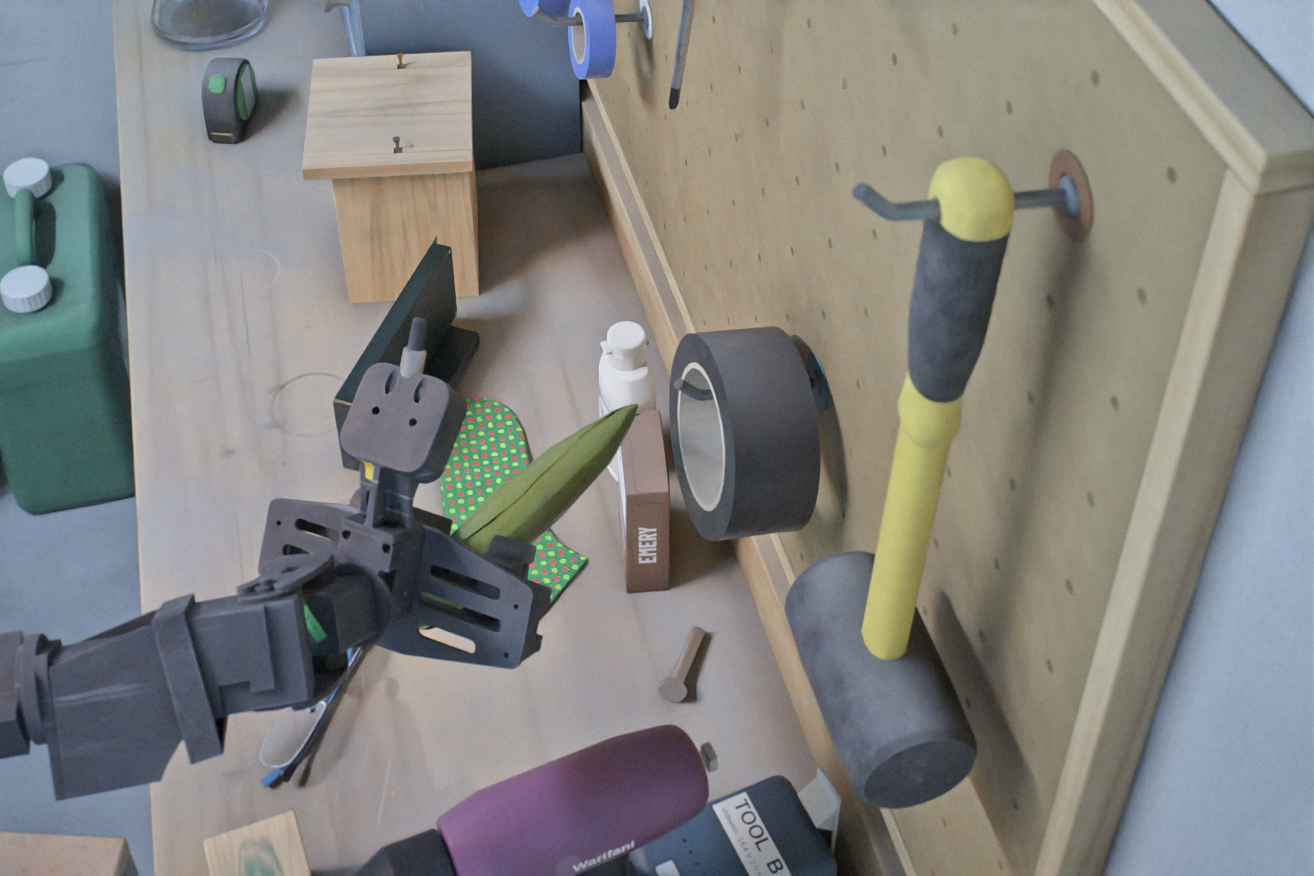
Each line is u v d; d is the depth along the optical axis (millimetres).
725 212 1113
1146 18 538
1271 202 498
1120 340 595
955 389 645
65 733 736
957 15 689
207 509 1320
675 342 1367
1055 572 684
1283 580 563
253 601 757
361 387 836
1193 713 641
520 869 895
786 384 936
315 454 1361
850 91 832
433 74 1474
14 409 2262
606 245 1543
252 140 1667
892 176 794
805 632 782
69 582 2307
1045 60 617
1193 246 536
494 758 1154
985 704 787
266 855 1027
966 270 602
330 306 1489
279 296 1500
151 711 741
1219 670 616
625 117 1384
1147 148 555
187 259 1538
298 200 1597
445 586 851
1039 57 621
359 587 817
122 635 744
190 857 1104
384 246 1452
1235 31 538
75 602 2282
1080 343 627
